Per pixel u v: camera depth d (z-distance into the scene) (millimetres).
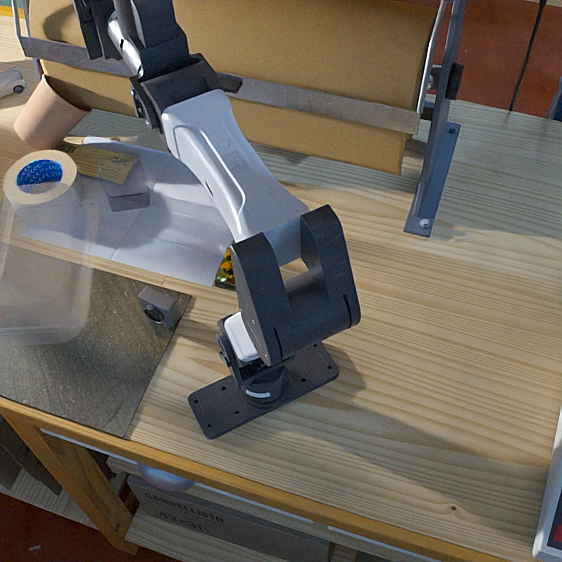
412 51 951
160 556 1729
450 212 1149
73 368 1008
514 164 1204
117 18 771
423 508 881
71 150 1235
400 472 909
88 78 1141
